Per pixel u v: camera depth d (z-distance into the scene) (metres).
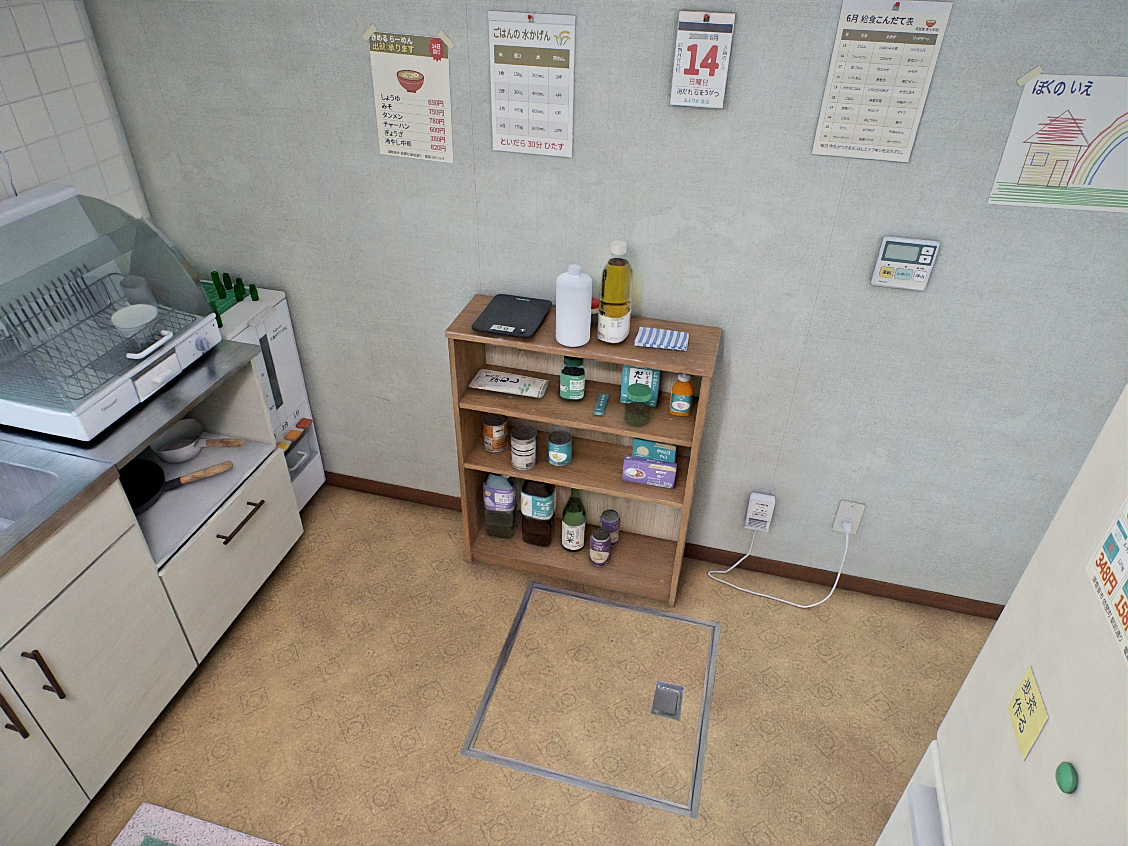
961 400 1.965
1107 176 1.593
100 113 2.091
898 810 1.250
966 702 1.041
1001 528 2.153
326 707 2.052
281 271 2.315
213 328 2.014
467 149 1.935
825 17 1.567
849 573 2.396
